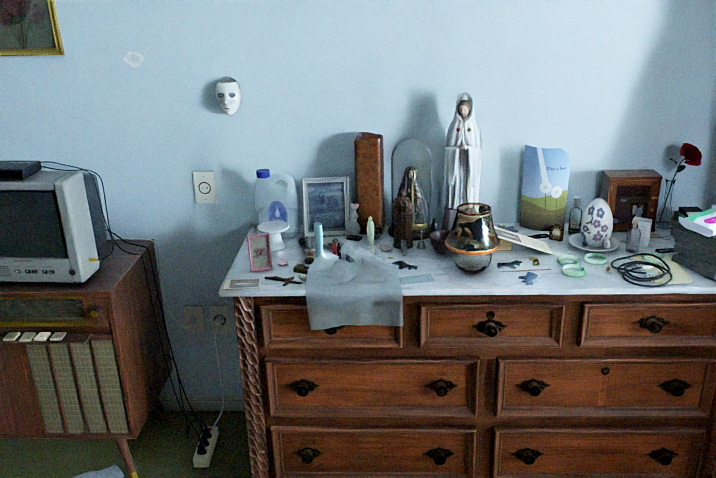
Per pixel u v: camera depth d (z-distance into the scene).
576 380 2.124
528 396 2.152
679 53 2.229
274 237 2.261
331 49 2.265
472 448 2.214
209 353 2.726
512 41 2.234
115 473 2.461
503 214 2.460
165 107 2.359
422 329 2.055
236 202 2.480
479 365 2.119
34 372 2.269
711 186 2.393
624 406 2.152
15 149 2.436
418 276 2.057
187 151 2.415
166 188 2.470
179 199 2.484
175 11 2.238
